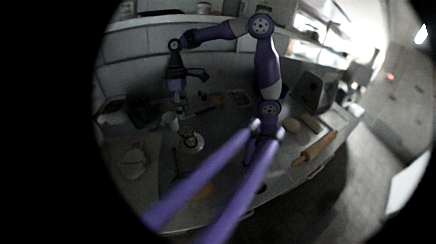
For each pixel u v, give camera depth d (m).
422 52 1.029
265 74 0.282
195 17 0.281
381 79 1.928
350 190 0.947
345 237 0.460
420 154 0.965
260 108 0.338
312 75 0.718
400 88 1.482
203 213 0.196
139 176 0.178
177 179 0.213
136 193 0.136
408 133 1.299
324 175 1.150
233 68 0.695
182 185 0.063
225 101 0.664
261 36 0.234
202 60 0.562
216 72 0.650
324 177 1.125
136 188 0.146
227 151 0.115
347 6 1.694
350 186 0.997
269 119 0.357
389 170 1.153
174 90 0.255
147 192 0.159
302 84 0.805
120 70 0.294
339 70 1.438
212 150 0.389
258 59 0.267
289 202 0.848
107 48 0.213
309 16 0.896
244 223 0.618
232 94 0.736
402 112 1.464
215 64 0.618
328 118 0.740
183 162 0.308
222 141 0.436
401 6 0.605
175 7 0.355
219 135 0.457
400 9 0.671
